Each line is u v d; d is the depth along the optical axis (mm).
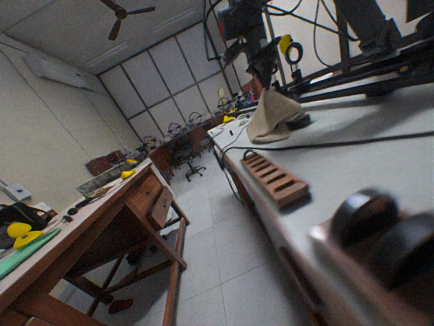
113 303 1122
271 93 412
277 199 173
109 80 4198
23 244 647
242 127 828
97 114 3380
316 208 159
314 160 240
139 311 1025
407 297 65
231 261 1071
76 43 2808
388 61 278
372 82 305
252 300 802
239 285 901
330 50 1341
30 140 1809
